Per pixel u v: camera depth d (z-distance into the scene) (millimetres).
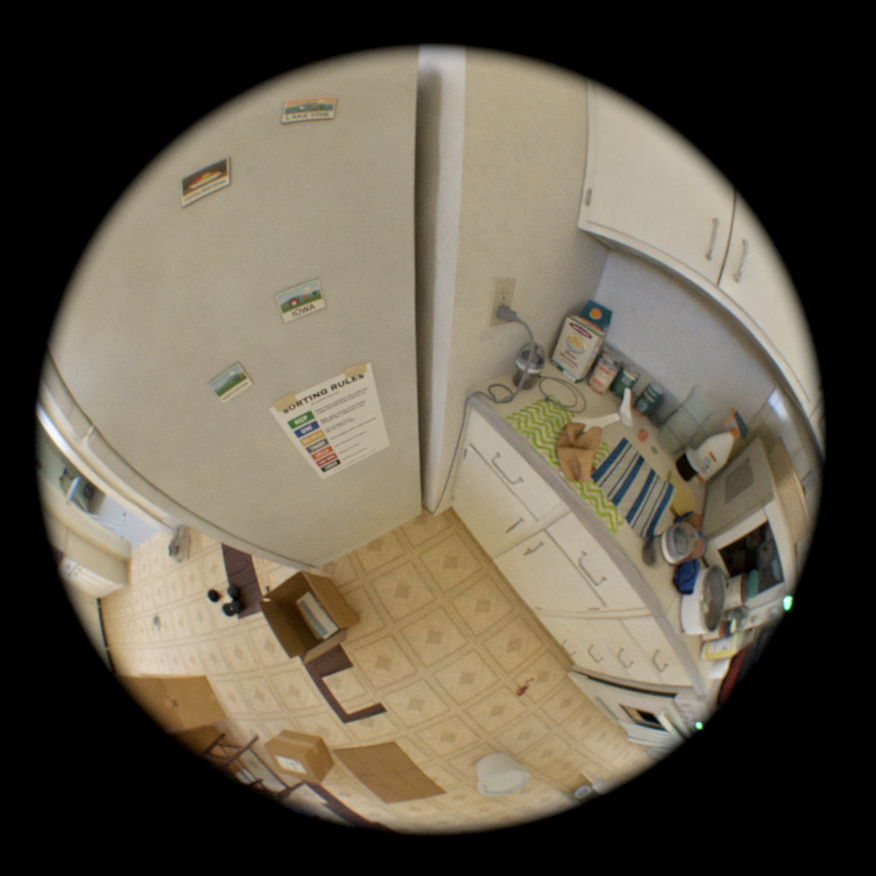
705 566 215
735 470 222
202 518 378
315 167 113
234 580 888
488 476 706
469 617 914
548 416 511
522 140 118
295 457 462
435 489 979
